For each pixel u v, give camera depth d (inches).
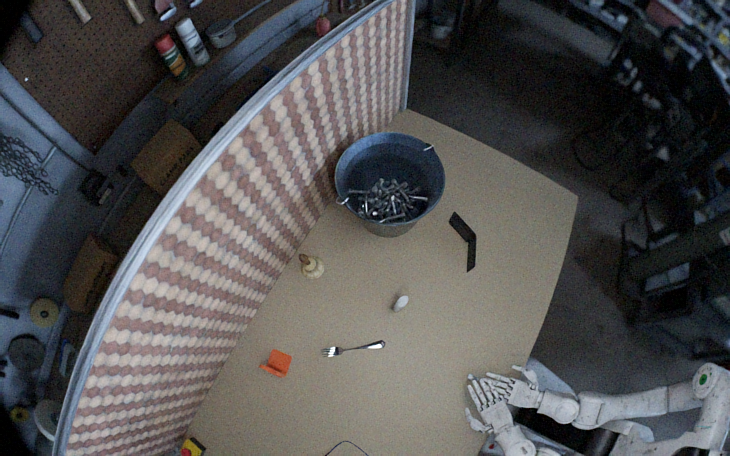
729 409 8.07
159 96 31.59
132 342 15.84
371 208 39.52
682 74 56.36
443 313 35.17
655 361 56.48
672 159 54.55
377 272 37.28
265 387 31.41
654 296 57.03
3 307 15.36
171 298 19.04
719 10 46.14
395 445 28.79
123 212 36.46
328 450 28.44
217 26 32.94
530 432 35.77
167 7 24.10
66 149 22.30
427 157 34.32
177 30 26.85
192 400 27.38
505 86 95.88
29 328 20.47
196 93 40.15
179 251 18.19
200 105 42.38
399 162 38.25
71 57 16.64
